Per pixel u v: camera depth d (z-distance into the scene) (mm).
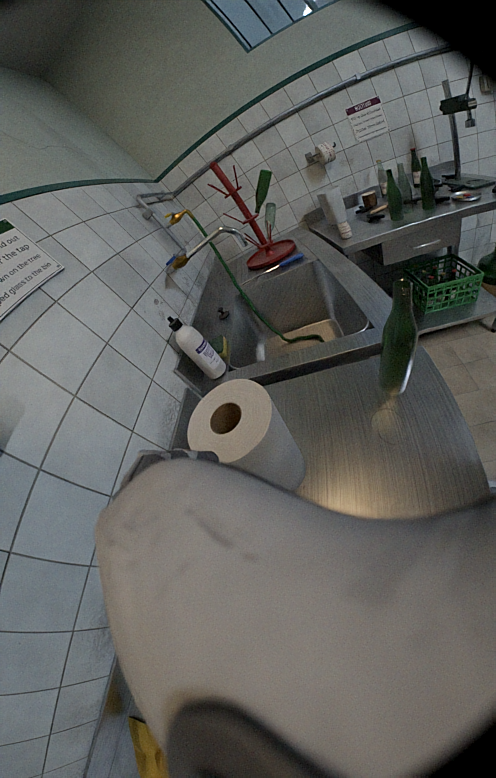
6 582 165
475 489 100
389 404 256
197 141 577
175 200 917
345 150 400
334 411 333
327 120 307
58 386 318
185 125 505
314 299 738
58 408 312
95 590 263
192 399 588
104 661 203
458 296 486
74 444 322
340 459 282
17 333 267
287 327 916
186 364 597
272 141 498
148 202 681
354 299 389
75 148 376
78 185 381
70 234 362
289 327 912
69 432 320
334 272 486
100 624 238
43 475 267
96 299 409
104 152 503
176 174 767
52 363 314
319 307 761
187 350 531
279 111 349
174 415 541
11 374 254
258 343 948
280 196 757
